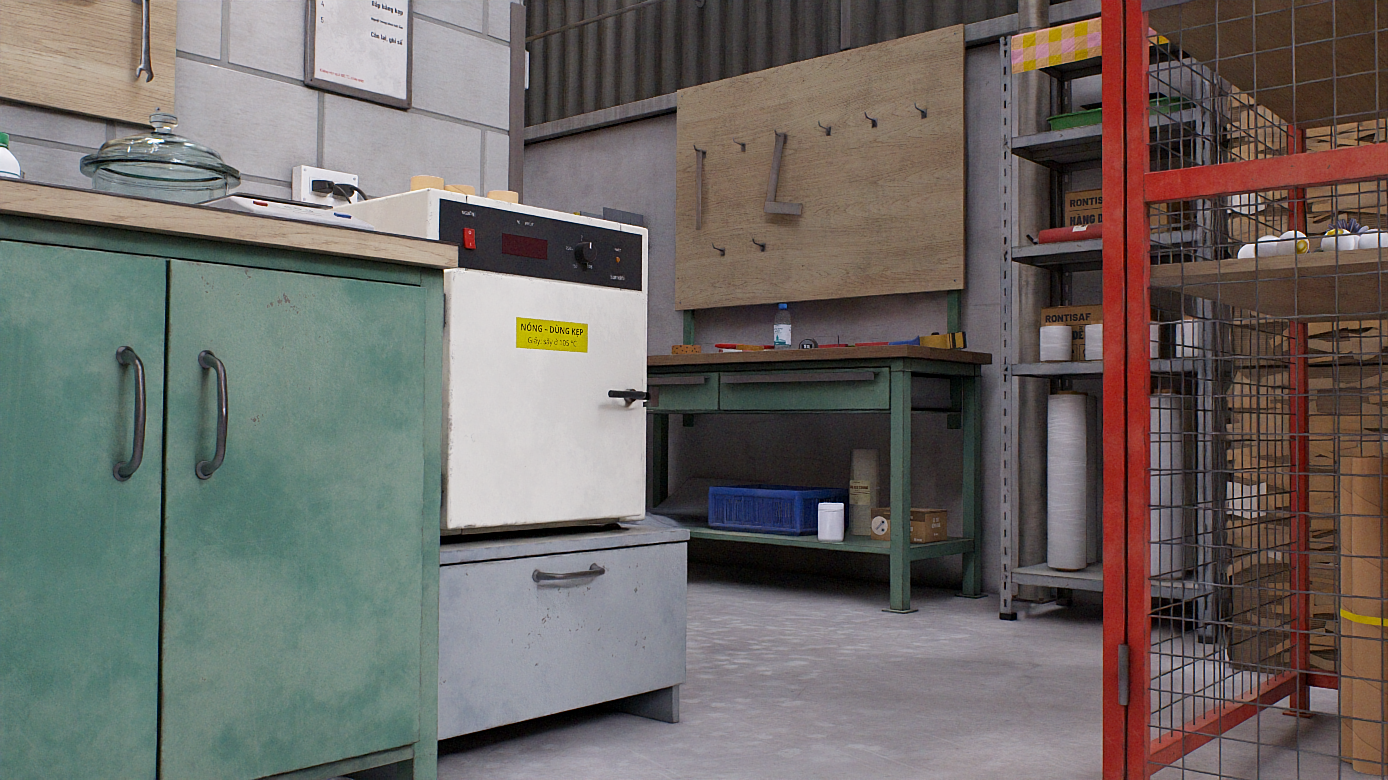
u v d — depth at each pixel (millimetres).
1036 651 2998
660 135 5115
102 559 1306
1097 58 3712
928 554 3732
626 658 2123
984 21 4080
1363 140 2640
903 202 4218
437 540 1665
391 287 1592
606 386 2104
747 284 4664
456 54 2594
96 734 1298
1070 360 3529
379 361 1577
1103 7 1683
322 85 2333
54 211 1264
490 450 1908
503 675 1913
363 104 2418
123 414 1326
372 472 1567
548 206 5564
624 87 5267
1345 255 1519
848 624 3392
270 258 1481
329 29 2346
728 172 4742
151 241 1370
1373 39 1811
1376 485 1942
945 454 4188
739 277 4691
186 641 1376
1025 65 3488
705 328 4921
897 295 4333
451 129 2583
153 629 1347
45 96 1942
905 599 3623
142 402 1296
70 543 1281
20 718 1241
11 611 1236
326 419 1517
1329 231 1593
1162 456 3300
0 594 1228
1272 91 2097
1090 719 2296
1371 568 1941
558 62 5581
